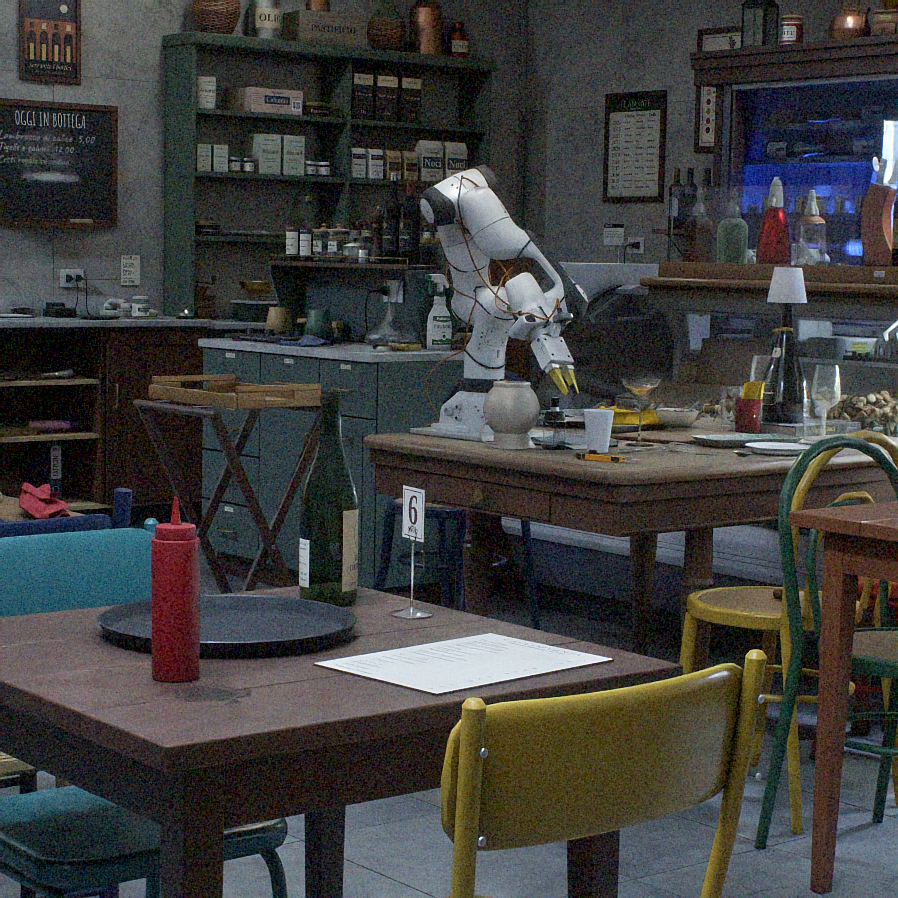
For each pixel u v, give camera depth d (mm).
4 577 2905
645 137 10133
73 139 9182
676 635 6572
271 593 2863
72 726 2131
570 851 2456
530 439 5076
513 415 4991
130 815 2764
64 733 2256
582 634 6621
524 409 4996
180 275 9436
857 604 4603
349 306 7637
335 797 2176
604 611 6840
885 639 4188
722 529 6193
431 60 10082
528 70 10827
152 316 9168
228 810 2090
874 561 3819
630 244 10174
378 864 4099
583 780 1971
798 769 4381
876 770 4937
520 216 10910
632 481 4578
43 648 2442
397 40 10012
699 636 4854
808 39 9279
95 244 9321
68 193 9192
